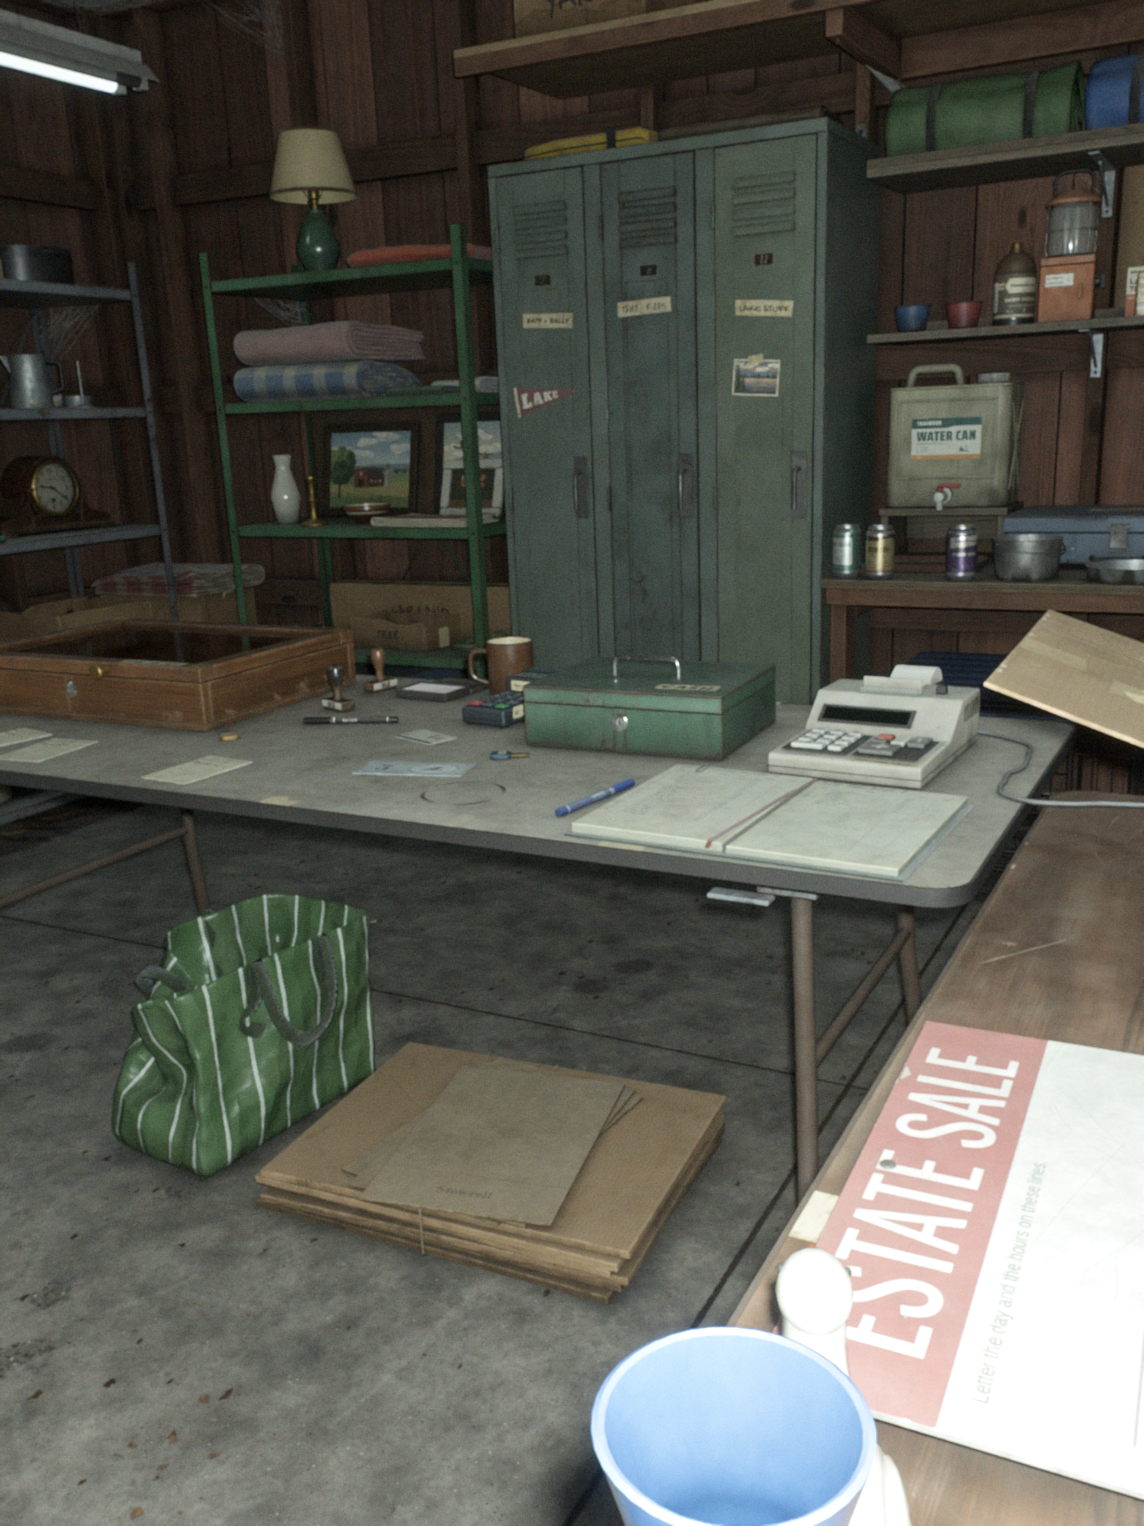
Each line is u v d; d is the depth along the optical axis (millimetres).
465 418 3693
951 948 3008
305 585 4739
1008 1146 805
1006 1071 894
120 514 4894
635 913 3289
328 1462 1599
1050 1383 613
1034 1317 656
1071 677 1097
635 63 3453
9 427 4447
